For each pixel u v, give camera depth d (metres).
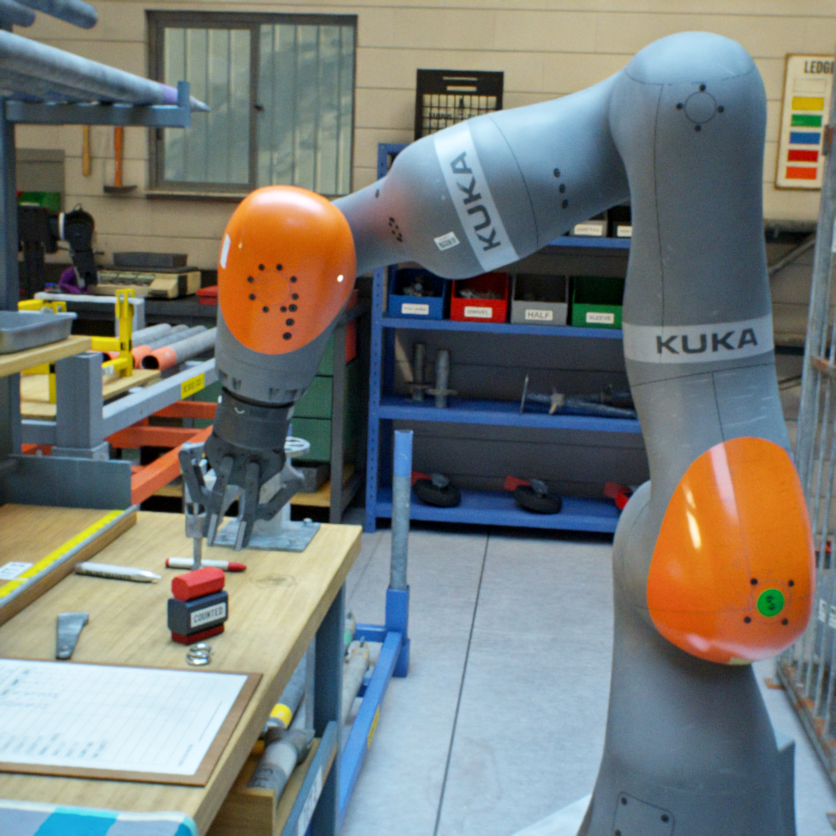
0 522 1.688
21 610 1.400
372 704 2.778
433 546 4.549
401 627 3.253
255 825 1.376
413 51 4.784
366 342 4.956
